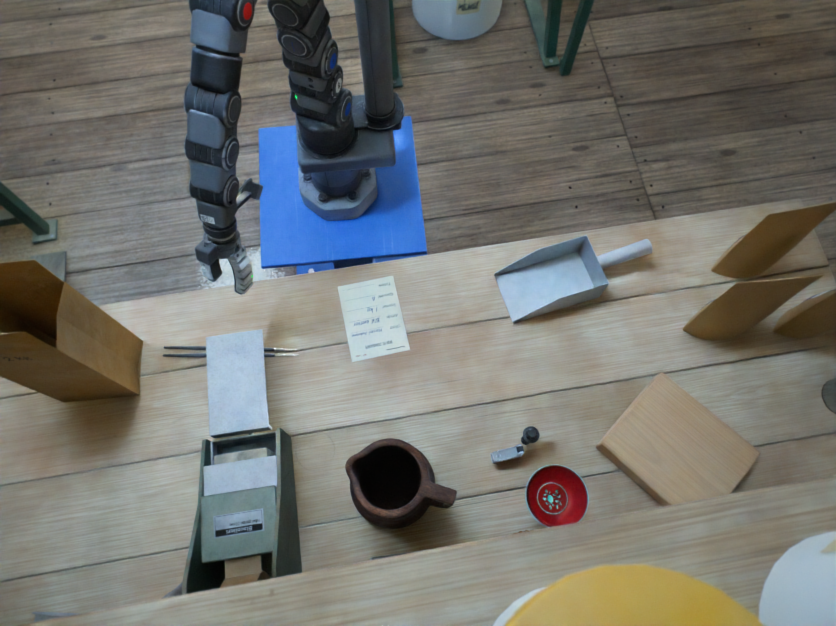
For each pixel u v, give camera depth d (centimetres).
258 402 96.3
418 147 230.6
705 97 239.7
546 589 34.1
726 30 251.2
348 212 126.9
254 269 212.6
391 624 47.2
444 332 112.4
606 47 247.7
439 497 86.1
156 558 98.8
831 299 98.1
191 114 73.6
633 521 49.9
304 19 84.3
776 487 51.0
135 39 247.4
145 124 233.2
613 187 225.2
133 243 215.9
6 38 247.0
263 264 126.0
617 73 243.2
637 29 251.0
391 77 107.2
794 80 242.8
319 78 96.5
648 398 104.4
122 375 102.1
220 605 47.6
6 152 228.5
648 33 250.4
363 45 98.8
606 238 119.2
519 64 244.3
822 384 109.6
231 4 67.7
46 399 107.6
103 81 240.1
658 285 115.9
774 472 104.2
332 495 102.5
